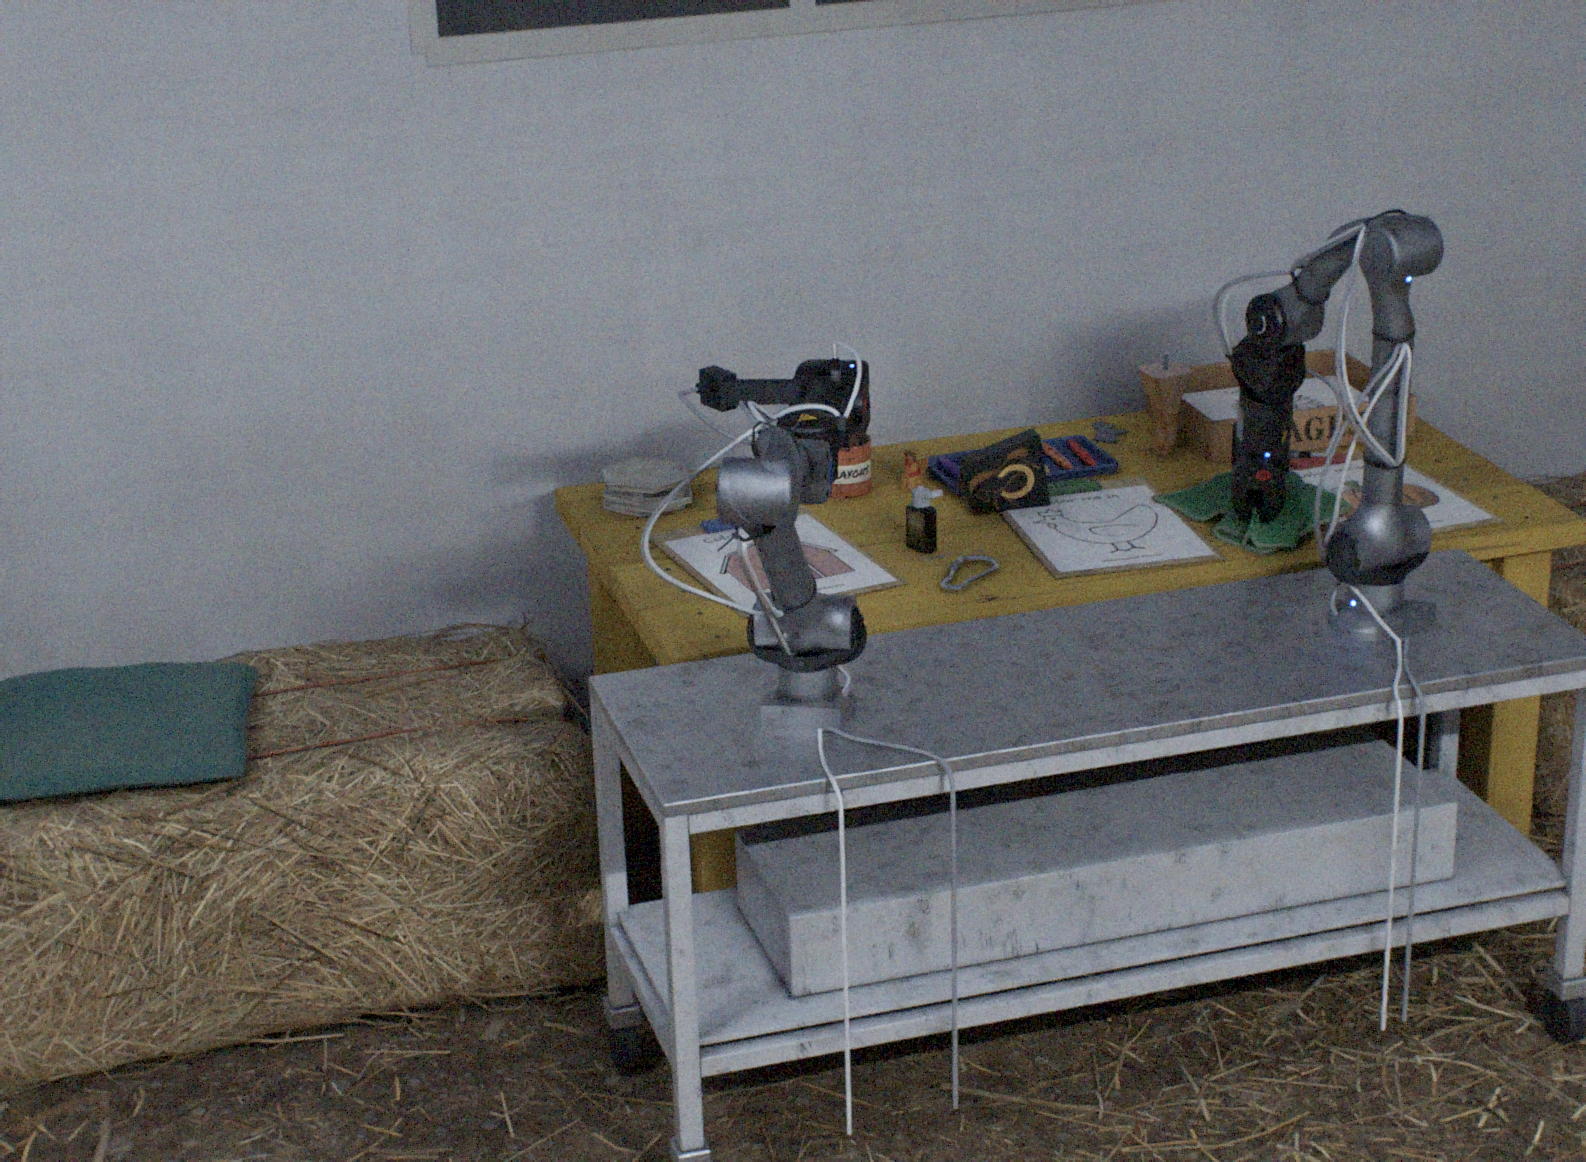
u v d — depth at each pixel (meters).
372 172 3.618
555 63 3.638
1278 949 3.207
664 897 2.955
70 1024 3.334
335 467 3.748
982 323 3.960
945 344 3.953
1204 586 3.397
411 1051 3.426
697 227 3.776
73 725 3.353
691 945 2.966
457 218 3.673
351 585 3.813
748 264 3.815
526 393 3.786
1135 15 3.859
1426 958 3.576
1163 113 3.924
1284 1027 3.433
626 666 3.785
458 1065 3.401
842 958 3.100
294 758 3.393
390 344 3.707
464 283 3.707
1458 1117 3.243
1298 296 3.232
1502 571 3.575
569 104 3.663
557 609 3.912
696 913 3.284
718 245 3.794
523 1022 3.489
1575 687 3.191
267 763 3.355
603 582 3.730
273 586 3.785
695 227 3.776
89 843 3.265
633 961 3.219
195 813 3.302
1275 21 3.925
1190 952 3.179
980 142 3.860
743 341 3.854
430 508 3.805
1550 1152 3.173
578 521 3.642
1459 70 4.040
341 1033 3.476
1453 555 3.468
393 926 3.415
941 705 3.102
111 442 3.645
